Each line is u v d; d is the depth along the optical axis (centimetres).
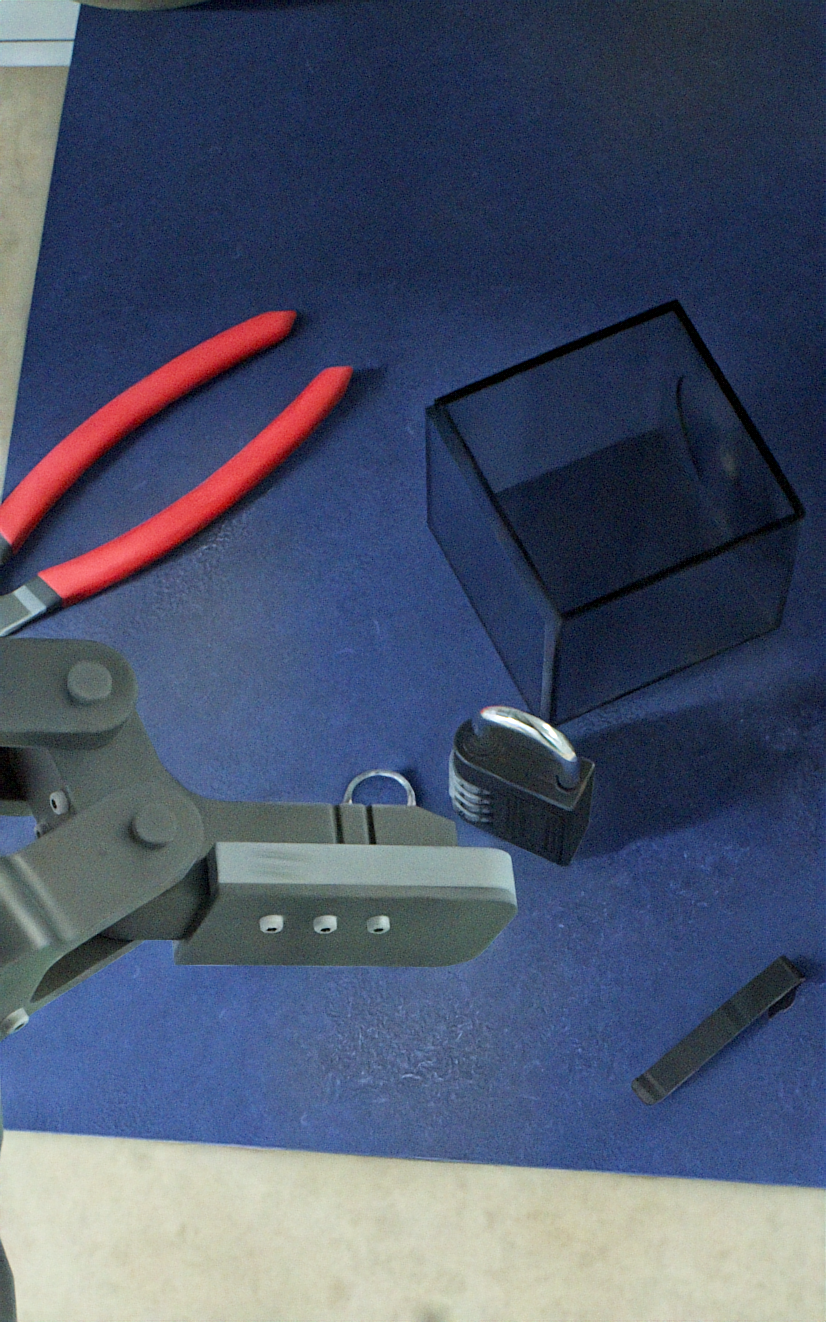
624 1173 86.5
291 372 92.5
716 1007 87.5
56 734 35.2
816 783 89.1
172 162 94.4
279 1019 87.6
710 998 87.6
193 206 94.0
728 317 92.8
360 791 89.2
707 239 93.5
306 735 89.6
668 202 93.8
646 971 87.8
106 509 91.5
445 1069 87.2
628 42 95.4
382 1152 86.7
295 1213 86.6
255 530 91.2
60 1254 86.4
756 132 94.5
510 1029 87.5
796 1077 87.0
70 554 91.2
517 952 88.0
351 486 91.5
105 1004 87.8
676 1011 87.5
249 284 93.3
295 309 93.0
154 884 35.0
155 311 93.1
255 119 94.8
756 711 89.7
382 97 94.9
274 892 35.5
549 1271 86.1
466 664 90.1
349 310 93.0
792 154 94.3
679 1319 85.7
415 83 95.0
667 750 89.4
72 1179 86.9
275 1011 87.7
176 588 90.8
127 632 90.5
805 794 89.0
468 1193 86.6
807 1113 86.8
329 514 91.3
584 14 95.6
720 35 95.4
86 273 93.5
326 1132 86.8
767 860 88.6
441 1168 86.8
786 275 93.2
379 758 89.4
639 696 89.8
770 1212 86.4
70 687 35.2
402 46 95.4
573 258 93.4
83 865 34.8
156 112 94.9
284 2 95.9
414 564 90.9
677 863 88.6
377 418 92.1
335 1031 87.5
